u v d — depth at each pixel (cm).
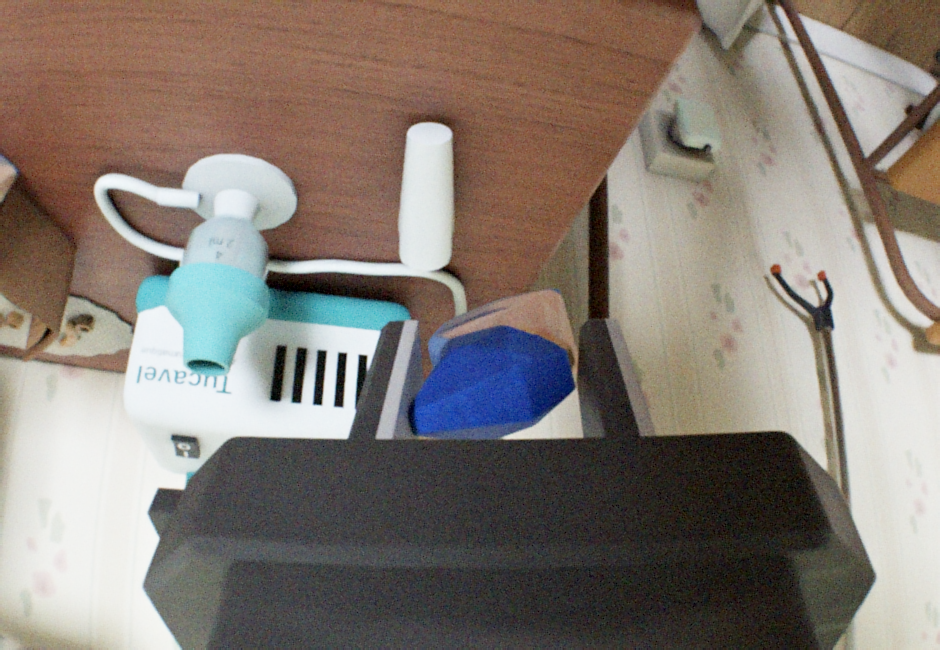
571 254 76.1
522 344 15.7
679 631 8.1
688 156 83.4
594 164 33.3
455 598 8.6
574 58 27.3
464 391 14.8
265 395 38.5
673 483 10.0
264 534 9.2
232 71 27.0
